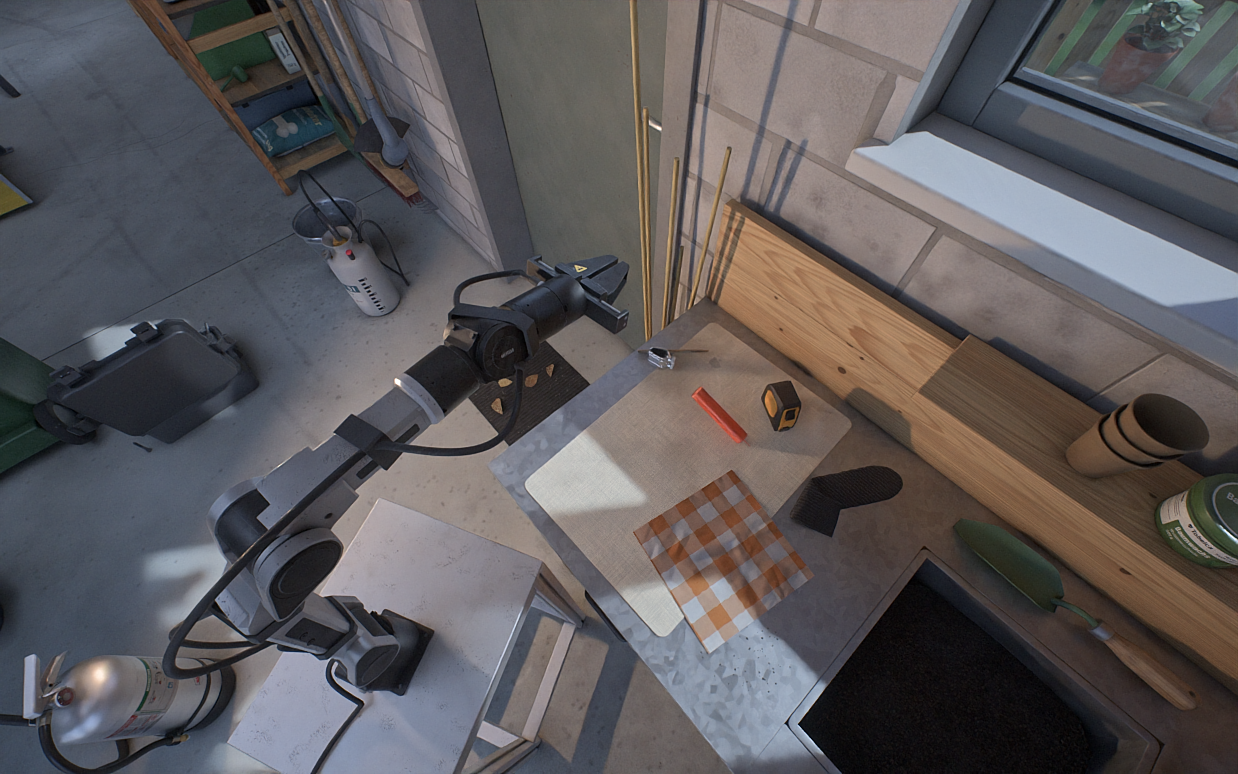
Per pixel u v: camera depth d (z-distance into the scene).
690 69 0.762
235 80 2.343
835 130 0.655
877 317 0.732
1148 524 0.522
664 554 0.767
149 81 3.291
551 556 1.606
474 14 1.408
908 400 0.783
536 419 1.866
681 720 1.365
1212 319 0.461
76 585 1.608
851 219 0.715
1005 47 0.555
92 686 1.100
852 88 0.606
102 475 1.809
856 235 0.725
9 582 1.620
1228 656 0.629
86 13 3.877
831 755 0.690
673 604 0.731
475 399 1.921
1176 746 0.627
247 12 2.265
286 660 0.716
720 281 0.971
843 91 0.617
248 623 0.405
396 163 1.835
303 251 2.390
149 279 2.326
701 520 0.793
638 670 1.431
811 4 0.585
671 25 0.740
